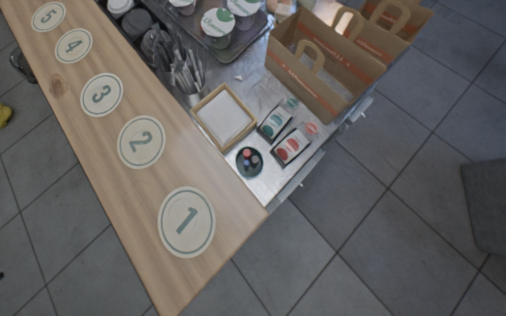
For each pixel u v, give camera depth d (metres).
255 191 0.684
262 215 0.510
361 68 0.663
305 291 1.228
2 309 1.365
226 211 0.523
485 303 1.124
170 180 0.565
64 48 0.779
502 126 1.422
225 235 0.504
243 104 0.729
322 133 0.727
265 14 0.919
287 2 0.921
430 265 1.205
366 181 1.395
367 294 1.190
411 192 1.344
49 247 1.468
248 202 0.524
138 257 0.508
